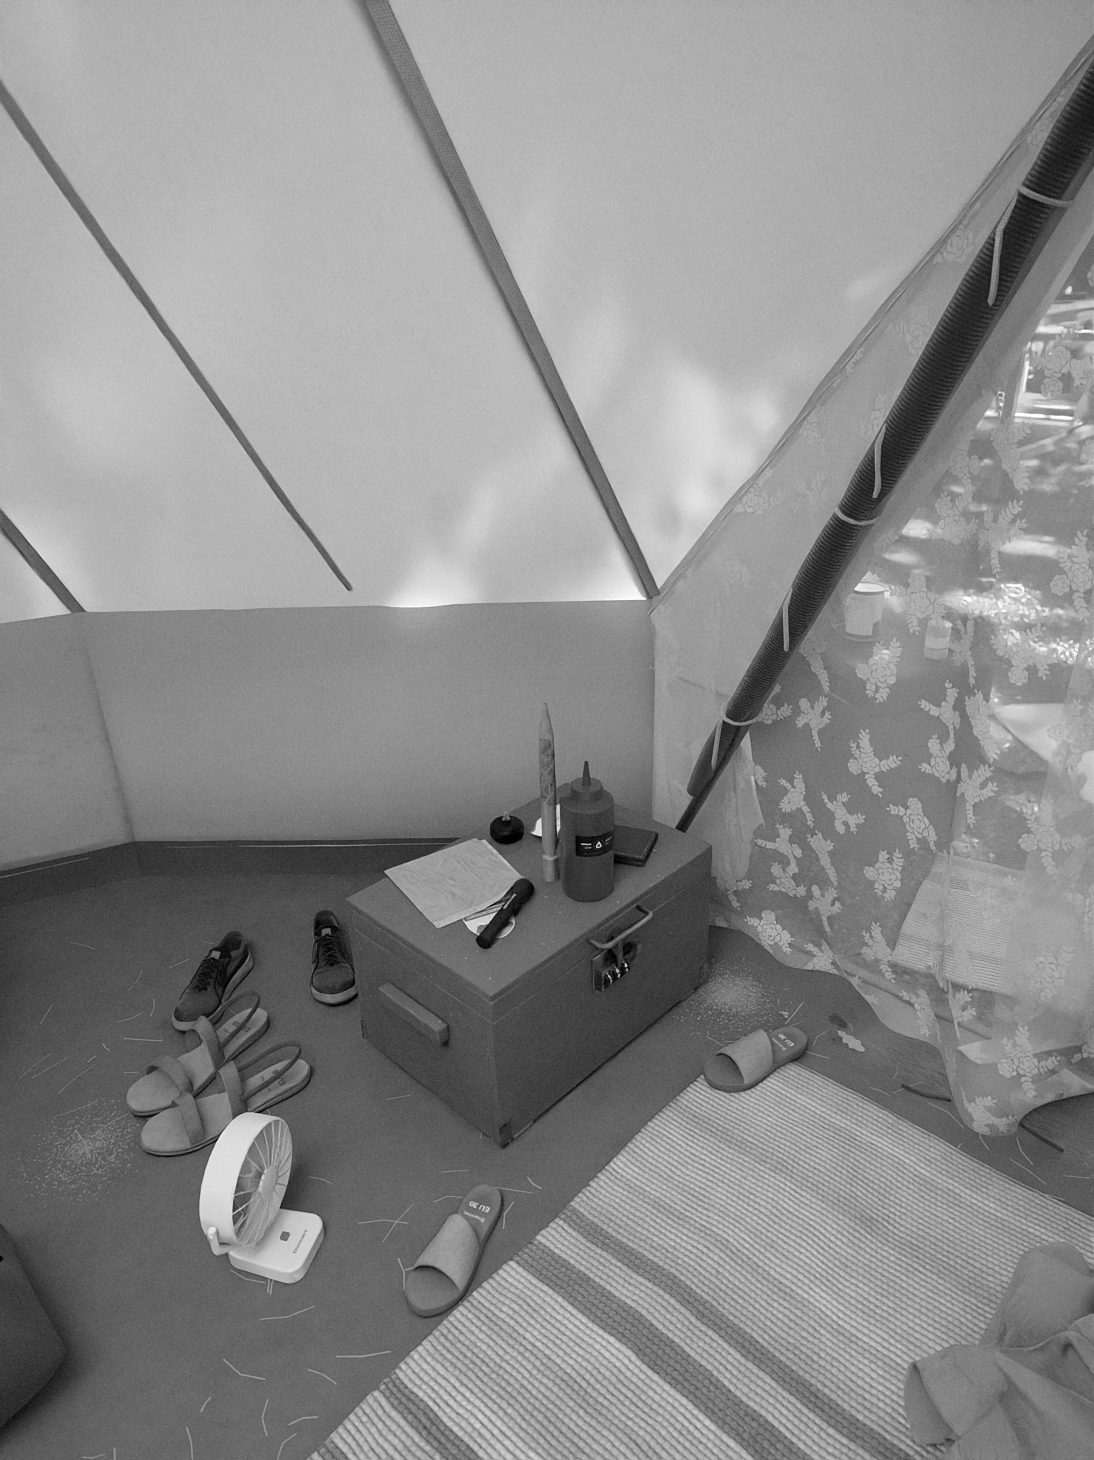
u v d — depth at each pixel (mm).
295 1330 1206
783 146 1019
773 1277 1243
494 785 1999
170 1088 1552
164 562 1671
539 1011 1403
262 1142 1296
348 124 885
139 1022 1710
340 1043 1648
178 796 2035
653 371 1265
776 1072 1552
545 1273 1257
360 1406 1117
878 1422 1085
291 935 1920
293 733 1961
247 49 813
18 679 1875
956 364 1151
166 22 787
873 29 942
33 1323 1088
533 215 1003
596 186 983
